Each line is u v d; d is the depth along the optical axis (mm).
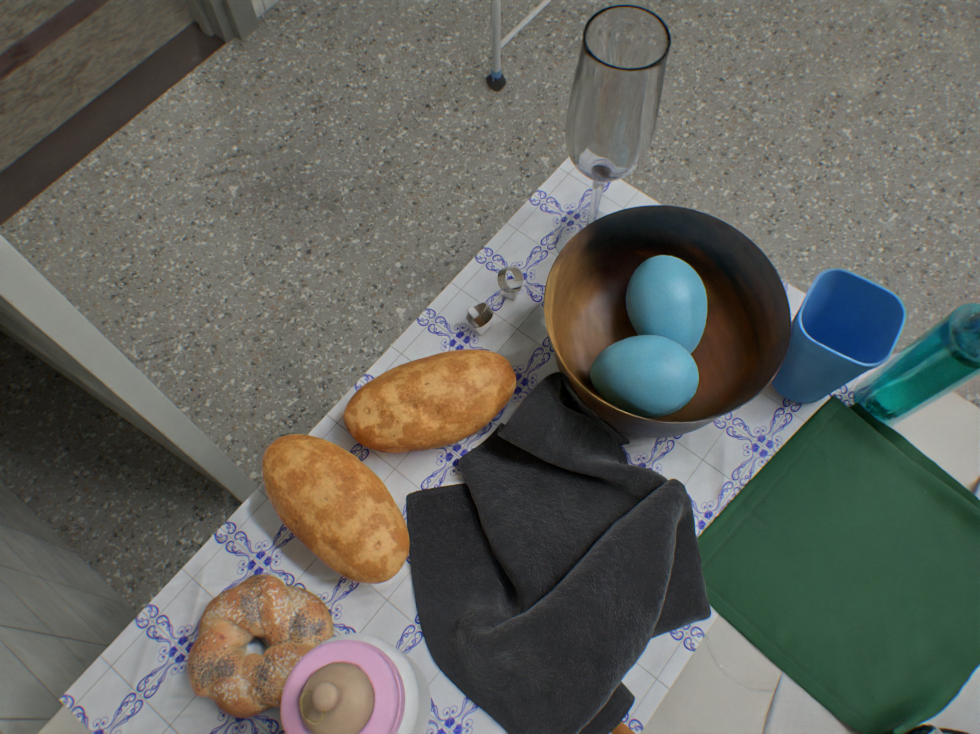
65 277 1694
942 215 1750
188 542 1467
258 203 1768
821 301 570
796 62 1929
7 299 763
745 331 598
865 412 590
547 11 1999
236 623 518
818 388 566
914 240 1725
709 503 577
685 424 527
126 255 1715
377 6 2008
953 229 1736
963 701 524
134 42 1961
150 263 1707
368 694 383
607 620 510
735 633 542
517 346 628
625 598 518
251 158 1818
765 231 1735
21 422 1562
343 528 514
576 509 566
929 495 573
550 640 501
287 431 1553
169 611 547
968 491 567
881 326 550
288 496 525
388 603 549
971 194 1773
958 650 530
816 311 580
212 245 1725
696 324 575
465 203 1767
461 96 1890
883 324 548
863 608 543
